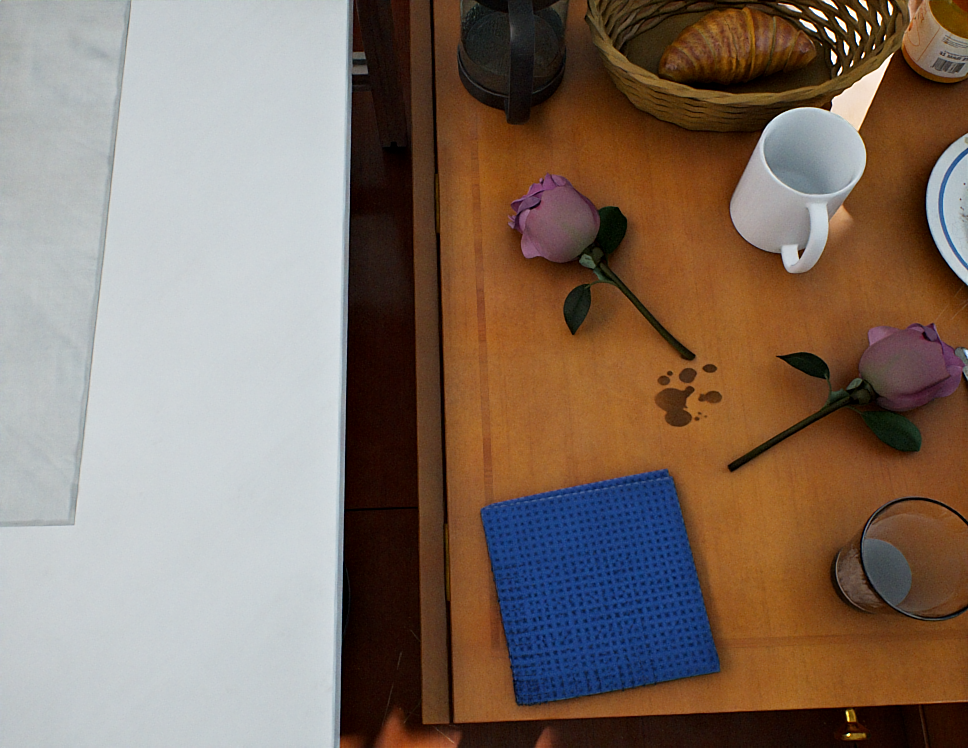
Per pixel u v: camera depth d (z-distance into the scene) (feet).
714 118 2.664
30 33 2.492
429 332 2.658
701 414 2.505
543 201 2.501
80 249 2.282
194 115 2.412
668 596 2.311
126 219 2.313
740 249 2.667
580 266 2.648
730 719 4.476
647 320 2.594
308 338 2.210
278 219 2.314
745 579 2.362
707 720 4.474
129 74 2.453
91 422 2.141
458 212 2.703
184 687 1.952
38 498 2.080
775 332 2.583
